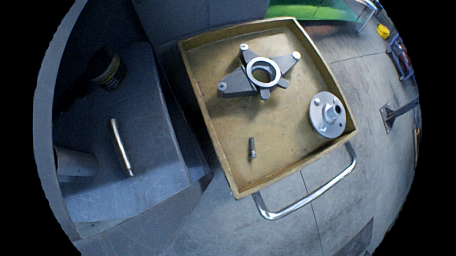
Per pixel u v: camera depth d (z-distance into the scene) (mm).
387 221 1042
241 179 435
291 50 533
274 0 1356
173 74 713
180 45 464
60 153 193
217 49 520
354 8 1914
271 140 461
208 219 1126
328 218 1132
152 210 121
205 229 1106
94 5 203
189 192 282
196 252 1052
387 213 1083
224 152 450
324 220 1128
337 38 1579
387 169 1232
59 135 336
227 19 512
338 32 1613
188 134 739
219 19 500
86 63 362
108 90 356
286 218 1139
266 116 475
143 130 354
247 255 1058
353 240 1043
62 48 50
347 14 1453
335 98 442
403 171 1218
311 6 1386
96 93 371
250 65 456
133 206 314
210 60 510
